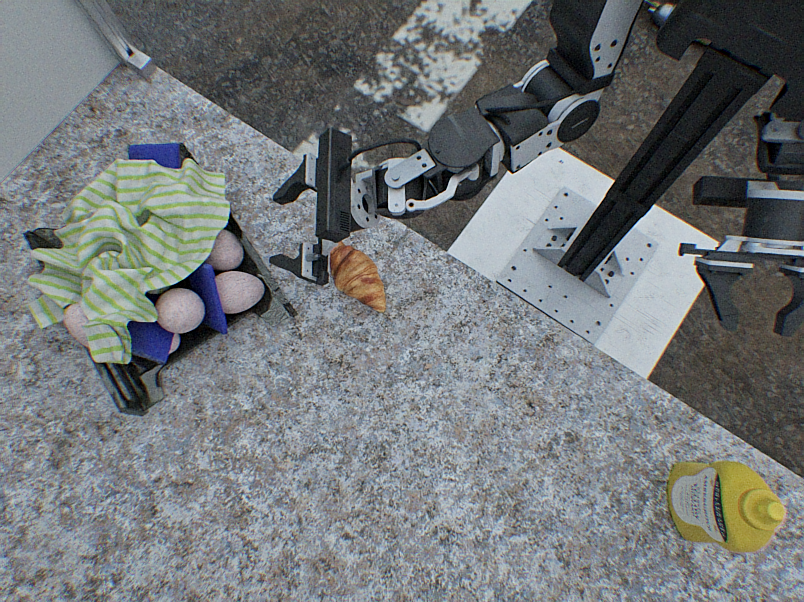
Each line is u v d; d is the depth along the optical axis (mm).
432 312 829
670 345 1558
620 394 790
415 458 770
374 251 858
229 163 905
